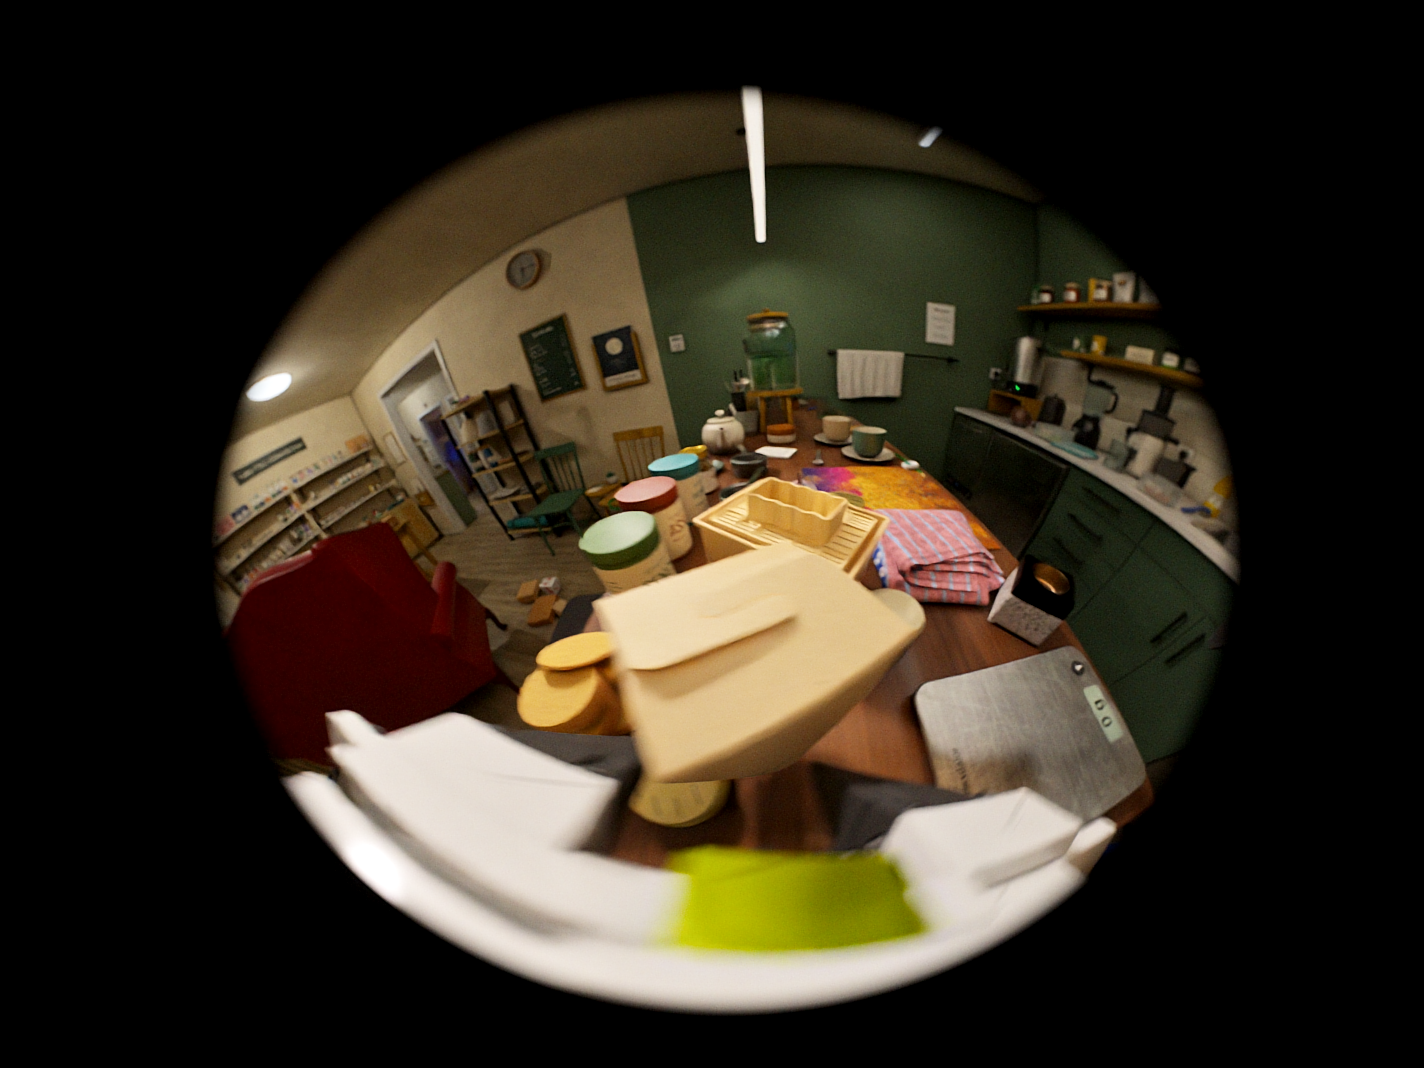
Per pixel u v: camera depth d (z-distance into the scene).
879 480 0.529
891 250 0.856
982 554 0.272
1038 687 0.149
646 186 0.679
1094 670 0.144
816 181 0.618
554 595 1.633
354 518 1.865
